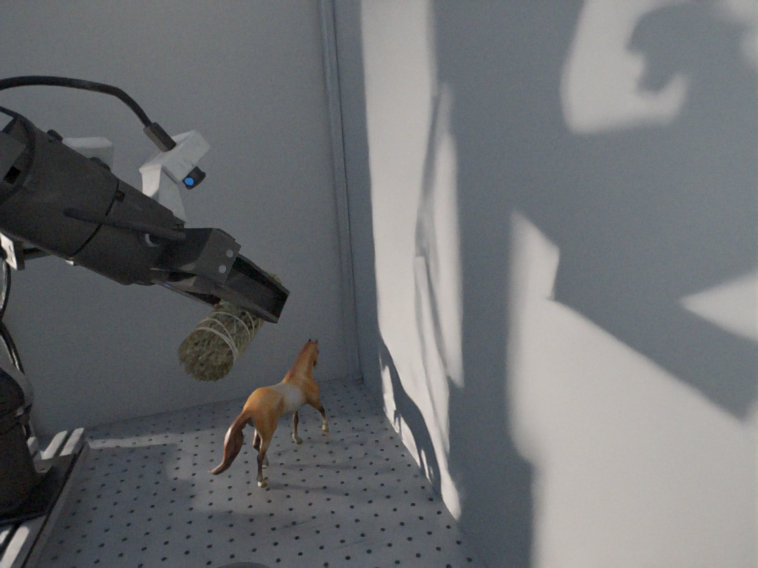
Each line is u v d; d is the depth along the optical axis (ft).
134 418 2.841
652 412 0.889
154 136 0.978
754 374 0.701
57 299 2.571
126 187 0.915
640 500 0.946
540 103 1.076
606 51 0.881
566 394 1.124
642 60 0.811
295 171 2.808
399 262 2.130
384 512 1.963
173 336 2.802
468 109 1.382
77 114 2.414
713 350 0.757
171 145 0.995
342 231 2.910
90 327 2.653
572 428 1.120
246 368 2.983
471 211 1.444
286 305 2.972
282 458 2.366
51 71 2.342
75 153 0.854
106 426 2.770
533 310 1.206
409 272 2.025
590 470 1.078
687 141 0.753
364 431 2.558
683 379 0.816
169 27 2.453
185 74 2.522
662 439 0.875
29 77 0.905
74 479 2.280
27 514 1.858
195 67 2.529
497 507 1.537
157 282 1.176
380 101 2.090
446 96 1.500
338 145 2.802
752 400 0.709
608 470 1.022
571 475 1.147
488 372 1.475
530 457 1.310
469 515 1.759
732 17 0.665
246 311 1.100
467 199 1.458
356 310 3.036
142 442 2.582
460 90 1.411
